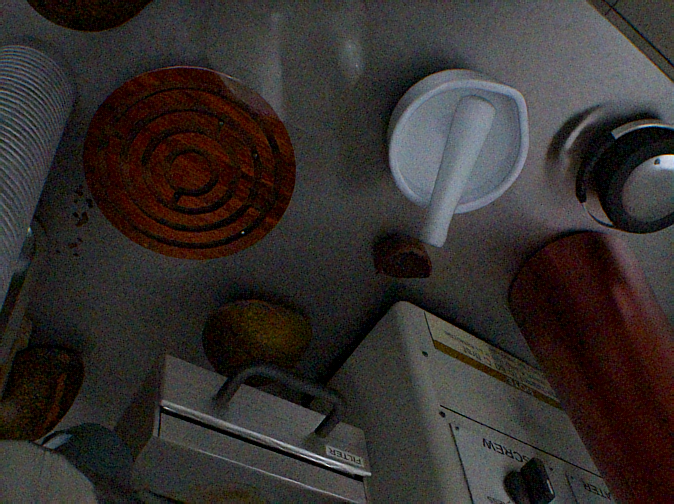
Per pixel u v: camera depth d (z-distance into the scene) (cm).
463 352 63.3
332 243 60.3
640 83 53.6
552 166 57.9
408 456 54.3
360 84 50.9
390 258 58.9
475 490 50.2
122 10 39.4
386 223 59.6
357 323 66.9
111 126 49.6
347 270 62.5
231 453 43.6
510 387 65.0
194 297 62.1
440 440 52.5
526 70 51.8
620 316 56.5
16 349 58.8
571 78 52.6
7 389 58.0
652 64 52.6
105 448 12.9
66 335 62.8
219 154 51.9
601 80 53.0
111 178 51.8
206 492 47.9
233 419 44.5
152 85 47.5
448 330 64.2
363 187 56.9
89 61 46.8
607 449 52.9
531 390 67.1
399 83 51.2
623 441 51.6
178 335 64.8
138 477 45.8
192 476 46.5
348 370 66.2
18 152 36.7
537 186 59.1
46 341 63.0
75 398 63.6
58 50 45.9
